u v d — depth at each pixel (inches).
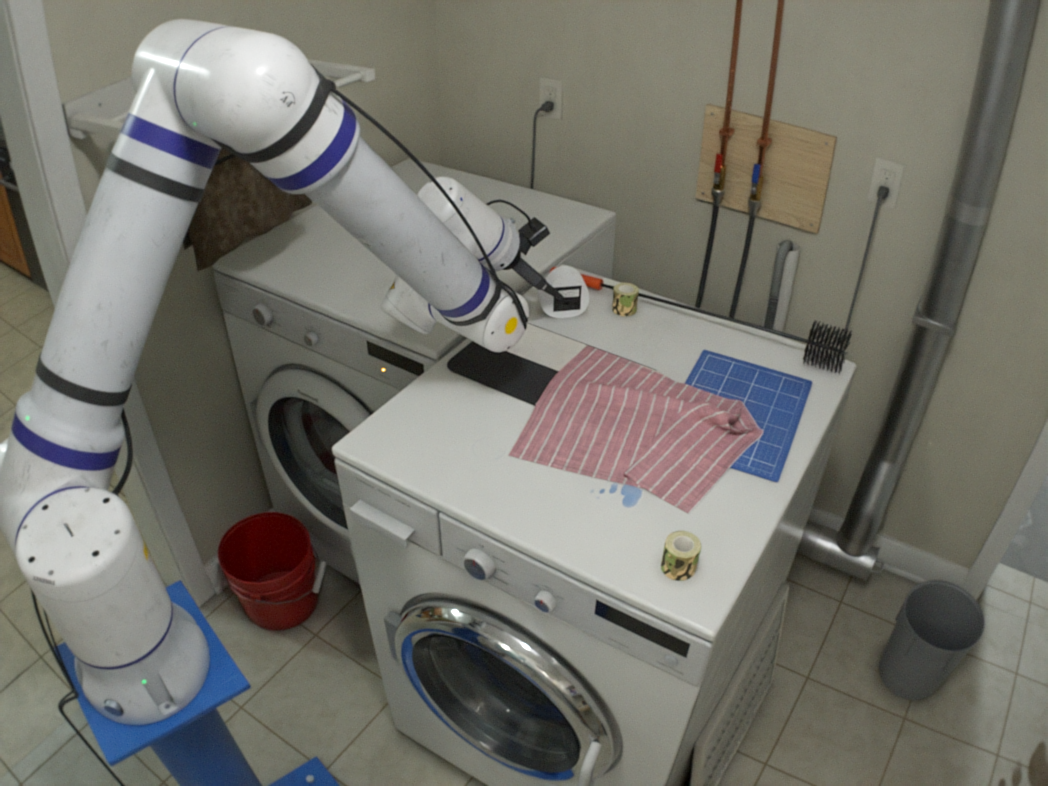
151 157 33.88
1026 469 74.66
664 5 72.78
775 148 73.98
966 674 78.91
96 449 36.90
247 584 79.18
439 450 51.96
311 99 32.41
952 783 68.42
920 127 65.14
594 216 78.86
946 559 87.14
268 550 89.73
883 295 76.08
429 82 91.55
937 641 80.18
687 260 87.38
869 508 81.68
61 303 35.28
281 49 30.90
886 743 73.19
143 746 36.30
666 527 46.73
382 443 52.44
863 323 78.99
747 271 83.83
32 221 60.07
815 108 70.13
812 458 51.92
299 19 71.40
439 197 51.68
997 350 71.38
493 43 85.85
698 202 82.79
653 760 51.27
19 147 54.96
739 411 54.23
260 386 78.72
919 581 89.80
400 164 89.61
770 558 51.21
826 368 59.22
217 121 31.09
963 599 75.98
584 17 78.18
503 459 51.33
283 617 83.89
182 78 31.77
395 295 52.96
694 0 70.83
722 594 42.75
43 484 35.70
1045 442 71.88
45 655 79.94
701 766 60.79
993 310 69.67
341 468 52.63
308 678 80.71
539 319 64.08
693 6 71.23
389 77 85.48
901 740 73.27
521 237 58.56
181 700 37.82
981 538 82.83
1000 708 74.78
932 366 72.65
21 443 35.47
